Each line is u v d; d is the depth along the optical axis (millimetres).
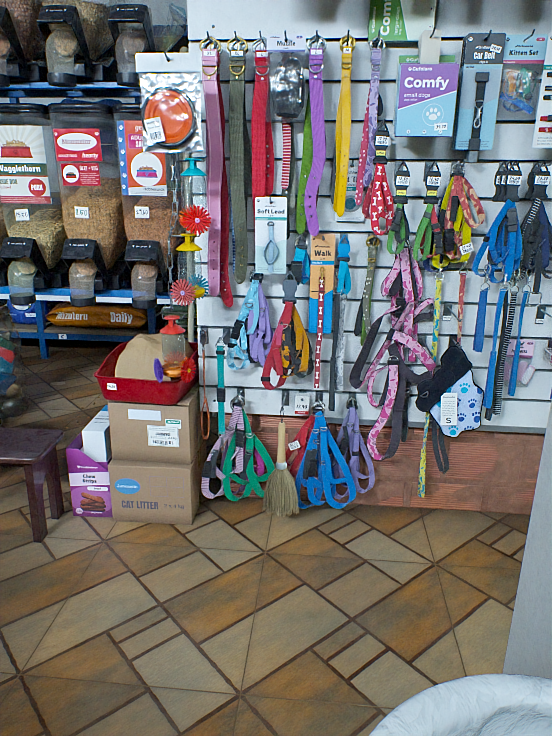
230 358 1735
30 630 1408
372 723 1176
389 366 1711
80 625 1426
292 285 1613
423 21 1441
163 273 2040
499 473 1892
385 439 1893
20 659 1322
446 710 277
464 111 1460
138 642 1376
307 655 1344
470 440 1867
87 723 1168
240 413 1788
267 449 1947
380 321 1687
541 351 1710
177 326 1594
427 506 1956
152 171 1946
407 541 1780
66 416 2697
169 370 1604
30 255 1989
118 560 1673
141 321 3495
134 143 1921
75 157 1955
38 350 3747
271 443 1938
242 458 1829
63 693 1236
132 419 1783
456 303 1703
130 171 1953
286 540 1777
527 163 1564
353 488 1831
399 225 1534
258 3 1493
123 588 1558
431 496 1942
